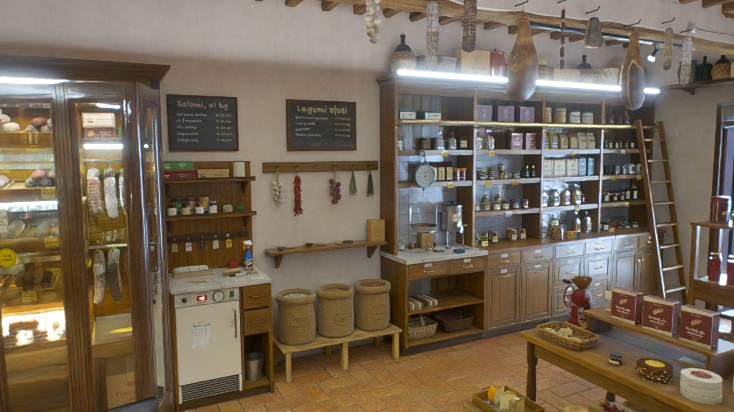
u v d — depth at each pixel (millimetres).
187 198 3944
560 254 5288
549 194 5768
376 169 4736
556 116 5469
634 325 2661
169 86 3898
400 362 4436
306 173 4456
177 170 3822
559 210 5505
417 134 4915
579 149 5562
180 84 3932
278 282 4426
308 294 4321
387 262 4736
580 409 2410
